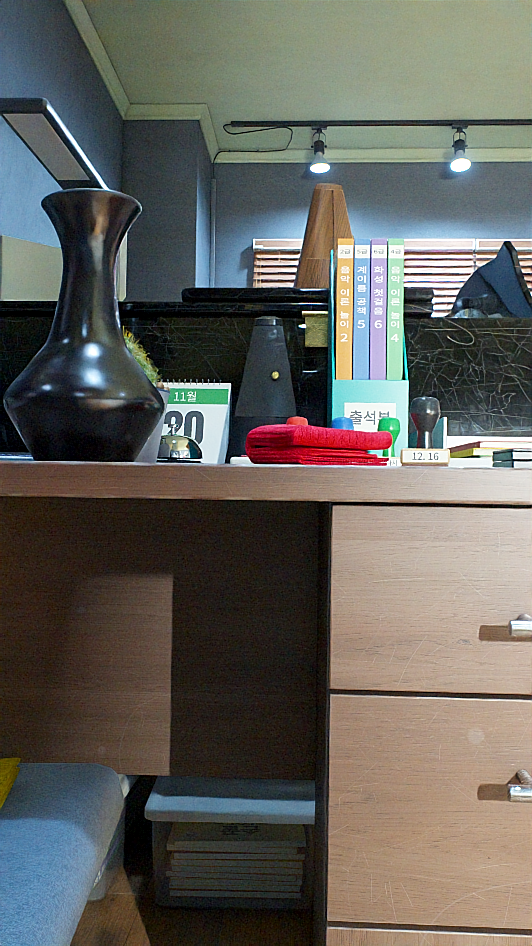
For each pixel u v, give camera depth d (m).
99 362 0.721
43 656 1.178
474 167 5.058
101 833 0.629
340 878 0.628
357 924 0.632
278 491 0.618
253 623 1.165
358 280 0.974
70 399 0.693
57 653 1.177
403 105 4.470
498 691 0.626
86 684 1.174
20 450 1.304
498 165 5.051
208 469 0.620
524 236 5.033
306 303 1.281
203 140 4.744
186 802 1.408
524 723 0.624
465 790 0.625
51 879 0.522
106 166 4.200
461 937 0.623
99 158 4.060
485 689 0.626
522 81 4.188
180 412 1.150
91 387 0.700
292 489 0.617
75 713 1.174
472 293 1.991
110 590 1.176
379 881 0.627
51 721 1.175
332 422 0.880
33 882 0.513
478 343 1.273
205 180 4.858
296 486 0.617
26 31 3.006
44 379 0.706
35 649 1.179
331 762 0.631
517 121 4.616
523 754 0.624
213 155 5.082
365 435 0.681
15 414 0.721
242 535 1.169
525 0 3.494
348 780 0.630
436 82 4.211
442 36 3.781
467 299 2.053
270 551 1.166
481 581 0.628
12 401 0.716
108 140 4.234
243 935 1.293
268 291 1.283
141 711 1.170
